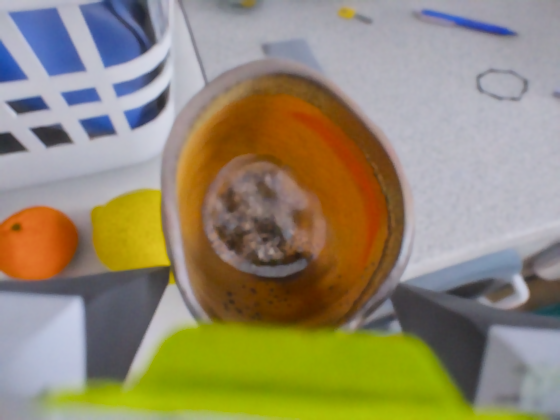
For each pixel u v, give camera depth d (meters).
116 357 0.092
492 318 0.083
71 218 0.332
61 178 0.344
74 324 0.071
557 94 0.450
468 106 0.433
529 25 0.524
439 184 0.371
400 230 0.127
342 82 0.445
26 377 0.059
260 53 0.466
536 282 1.290
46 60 0.293
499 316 0.086
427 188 0.368
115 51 0.353
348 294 0.135
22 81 0.240
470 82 0.455
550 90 0.454
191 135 0.114
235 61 0.456
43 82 0.243
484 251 0.356
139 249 0.249
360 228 0.148
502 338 0.071
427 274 0.564
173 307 0.295
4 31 0.206
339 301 0.134
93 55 0.236
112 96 0.271
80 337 0.074
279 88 0.123
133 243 0.249
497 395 0.071
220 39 0.477
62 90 0.253
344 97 0.118
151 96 0.294
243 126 0.144
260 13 0.511
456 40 0.499
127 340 0.099
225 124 0.137
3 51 0.254
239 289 0.146
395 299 0.130
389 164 0.126
